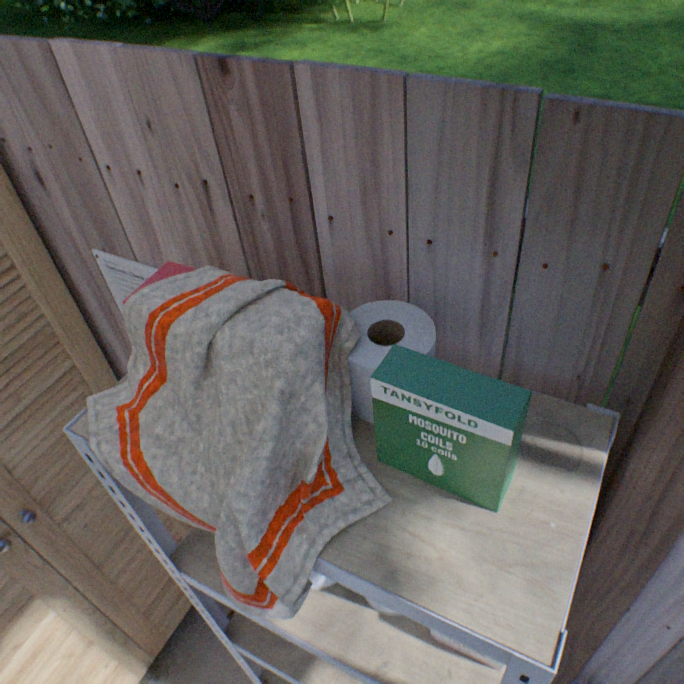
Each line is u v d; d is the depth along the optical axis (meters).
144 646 1.794
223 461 0.575
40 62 0.786
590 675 1.292
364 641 0.829
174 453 0.620
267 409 0.534
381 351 0.603
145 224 0.928
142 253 0.991
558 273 0.620
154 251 0.969
